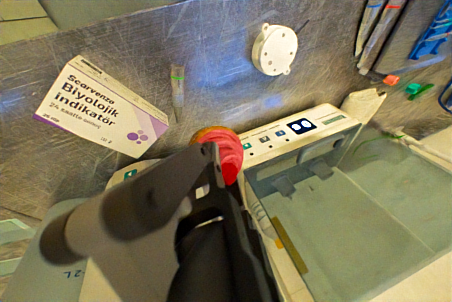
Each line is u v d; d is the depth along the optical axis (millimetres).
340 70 340
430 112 686
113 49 190
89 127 203
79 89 173
